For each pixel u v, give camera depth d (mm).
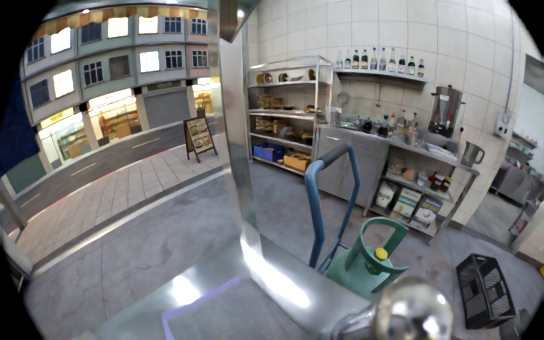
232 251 261
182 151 3426
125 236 1108
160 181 2132
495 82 395
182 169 2503
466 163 661
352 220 1444
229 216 1513
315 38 1397
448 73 719
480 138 707
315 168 320
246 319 140
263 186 2010
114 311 483
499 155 581
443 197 881
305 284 208
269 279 217
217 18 97
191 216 1482
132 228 1220
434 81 854
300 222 1450
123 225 1230
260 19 1652
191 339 107
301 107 1991
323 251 1154
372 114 1436
